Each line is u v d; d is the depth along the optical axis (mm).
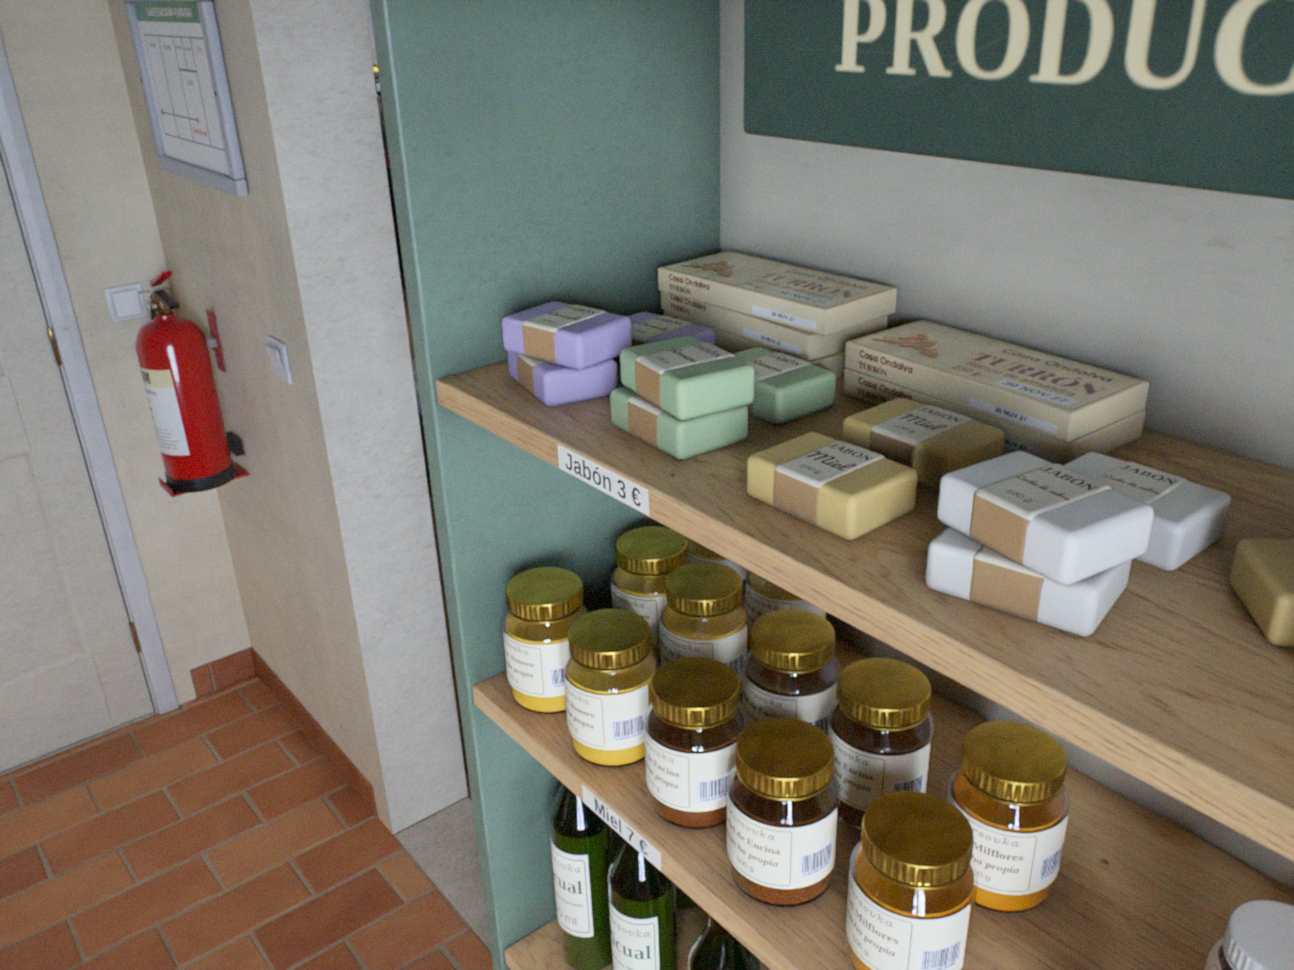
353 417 2116
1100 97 376
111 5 2353
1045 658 499
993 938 726
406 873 2409
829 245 918
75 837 2546
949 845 651
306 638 2624
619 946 1003
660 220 970
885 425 683
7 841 2542
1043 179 748
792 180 929
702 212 998
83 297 2525
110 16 2380
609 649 851
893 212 856
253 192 2011
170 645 2933
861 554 593
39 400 2537
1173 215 685
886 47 438
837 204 898
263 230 2028
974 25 404
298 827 2552
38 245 2422
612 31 877
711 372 702
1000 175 772
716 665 827
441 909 2314
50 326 2500
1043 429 682
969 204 799
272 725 2907
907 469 624
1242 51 336
